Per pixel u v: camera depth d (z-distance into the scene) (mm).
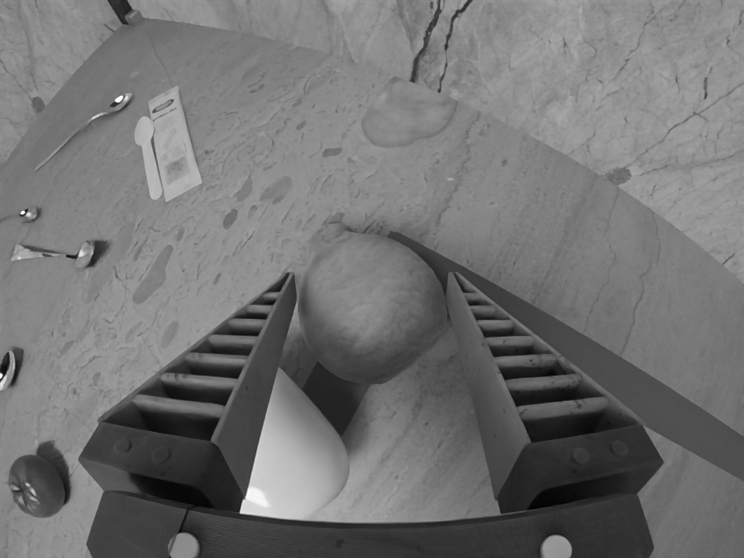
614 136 231
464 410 230
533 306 247
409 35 255
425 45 257
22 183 301
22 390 236
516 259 257
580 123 242
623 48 164
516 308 247
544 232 262
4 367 237
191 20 347
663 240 258
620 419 76
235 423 82
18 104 293
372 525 52
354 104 300
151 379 87
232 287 257
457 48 244
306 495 147
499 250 259
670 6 118
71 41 316
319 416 184
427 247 261
